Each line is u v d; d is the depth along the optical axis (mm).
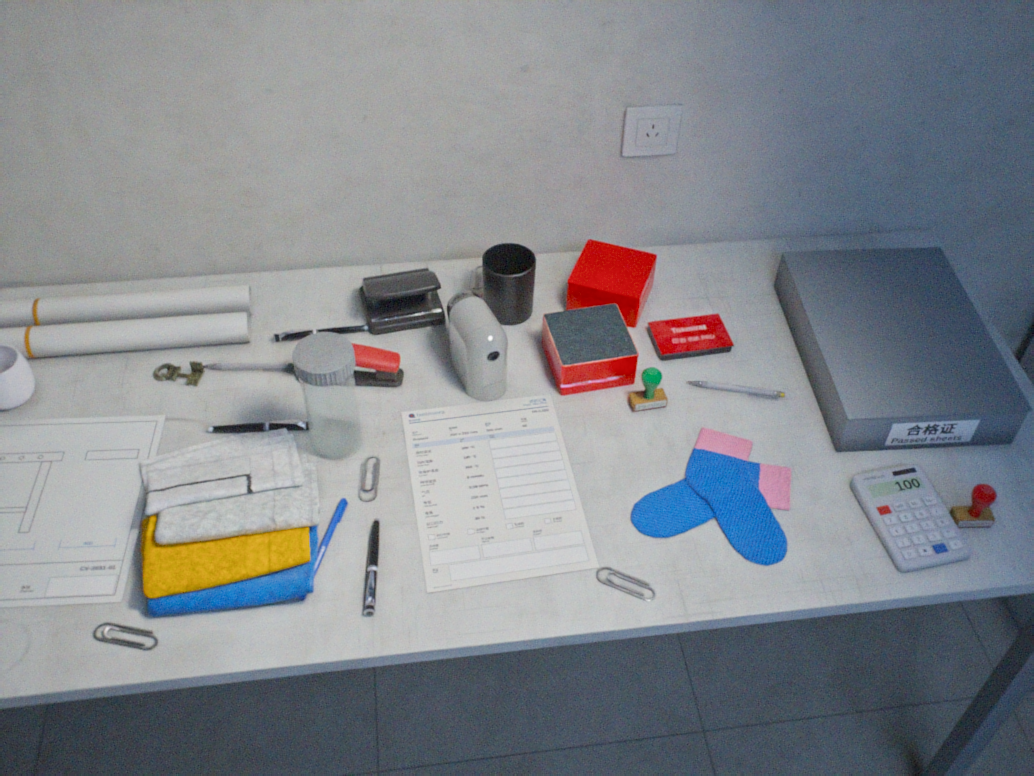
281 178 1553
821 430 1462
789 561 1307
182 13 1353
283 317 1586
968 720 1687
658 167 1636
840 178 1704
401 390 1488
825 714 1999
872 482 1375
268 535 1268
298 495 1299
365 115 1497
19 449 1388
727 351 1561
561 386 1478
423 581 1268
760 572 1294
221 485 1317
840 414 1411
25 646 1190
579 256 1616
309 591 1223
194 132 1478
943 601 1296
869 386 1428
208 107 1453
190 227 1592
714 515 1346
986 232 1838
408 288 1532
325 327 1574
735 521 1342
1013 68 1599
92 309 1531
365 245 1664
